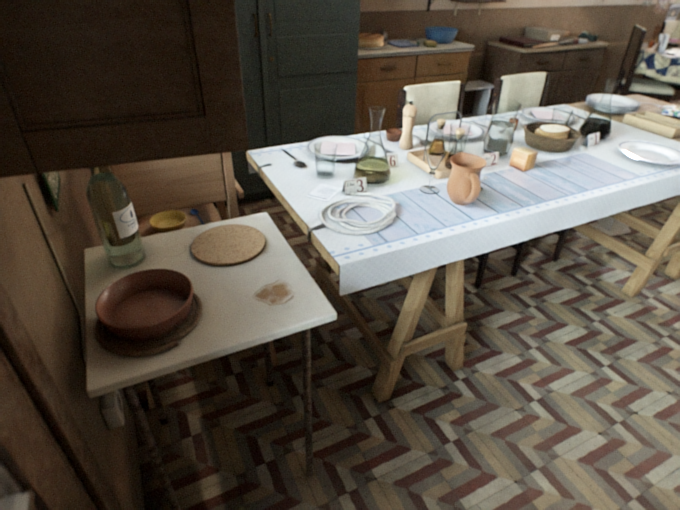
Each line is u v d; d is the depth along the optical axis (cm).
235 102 76.6
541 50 340.4
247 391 164.9
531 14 371.1
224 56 72.0
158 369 82.6
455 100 198.5
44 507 58.9
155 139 75.1
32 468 57.1
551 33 354.7
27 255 78.7
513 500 134.3
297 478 138.2
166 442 147.1
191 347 87.1
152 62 69.4
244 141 80.9
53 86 66.4
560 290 220.0
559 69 364.0
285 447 146.8
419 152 162.4
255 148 266.9
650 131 195.8
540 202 135.8
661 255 205.4
